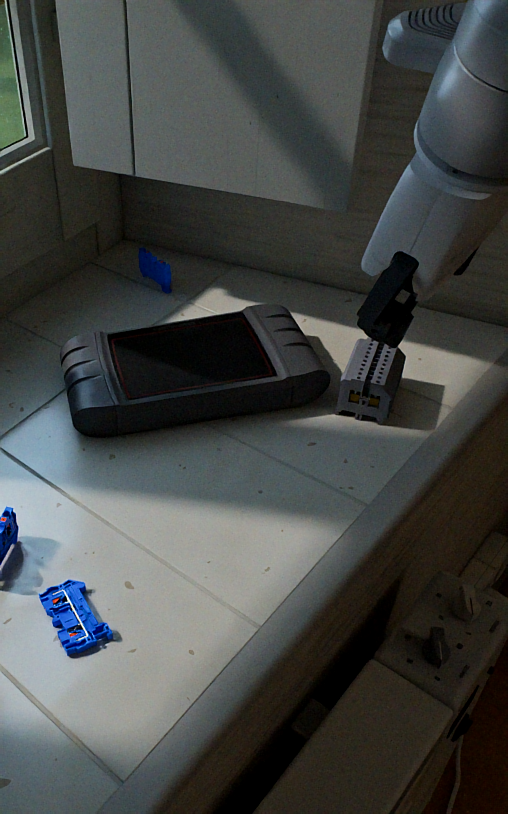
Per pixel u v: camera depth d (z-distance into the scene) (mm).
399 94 670
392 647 704
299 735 706
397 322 497
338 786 620
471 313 747
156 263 852
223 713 483
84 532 610
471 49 346
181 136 692
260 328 721
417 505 598
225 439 667
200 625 532
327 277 821
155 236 932
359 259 786
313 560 560
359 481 611
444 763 870
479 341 719
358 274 796
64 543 605
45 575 583
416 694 668
